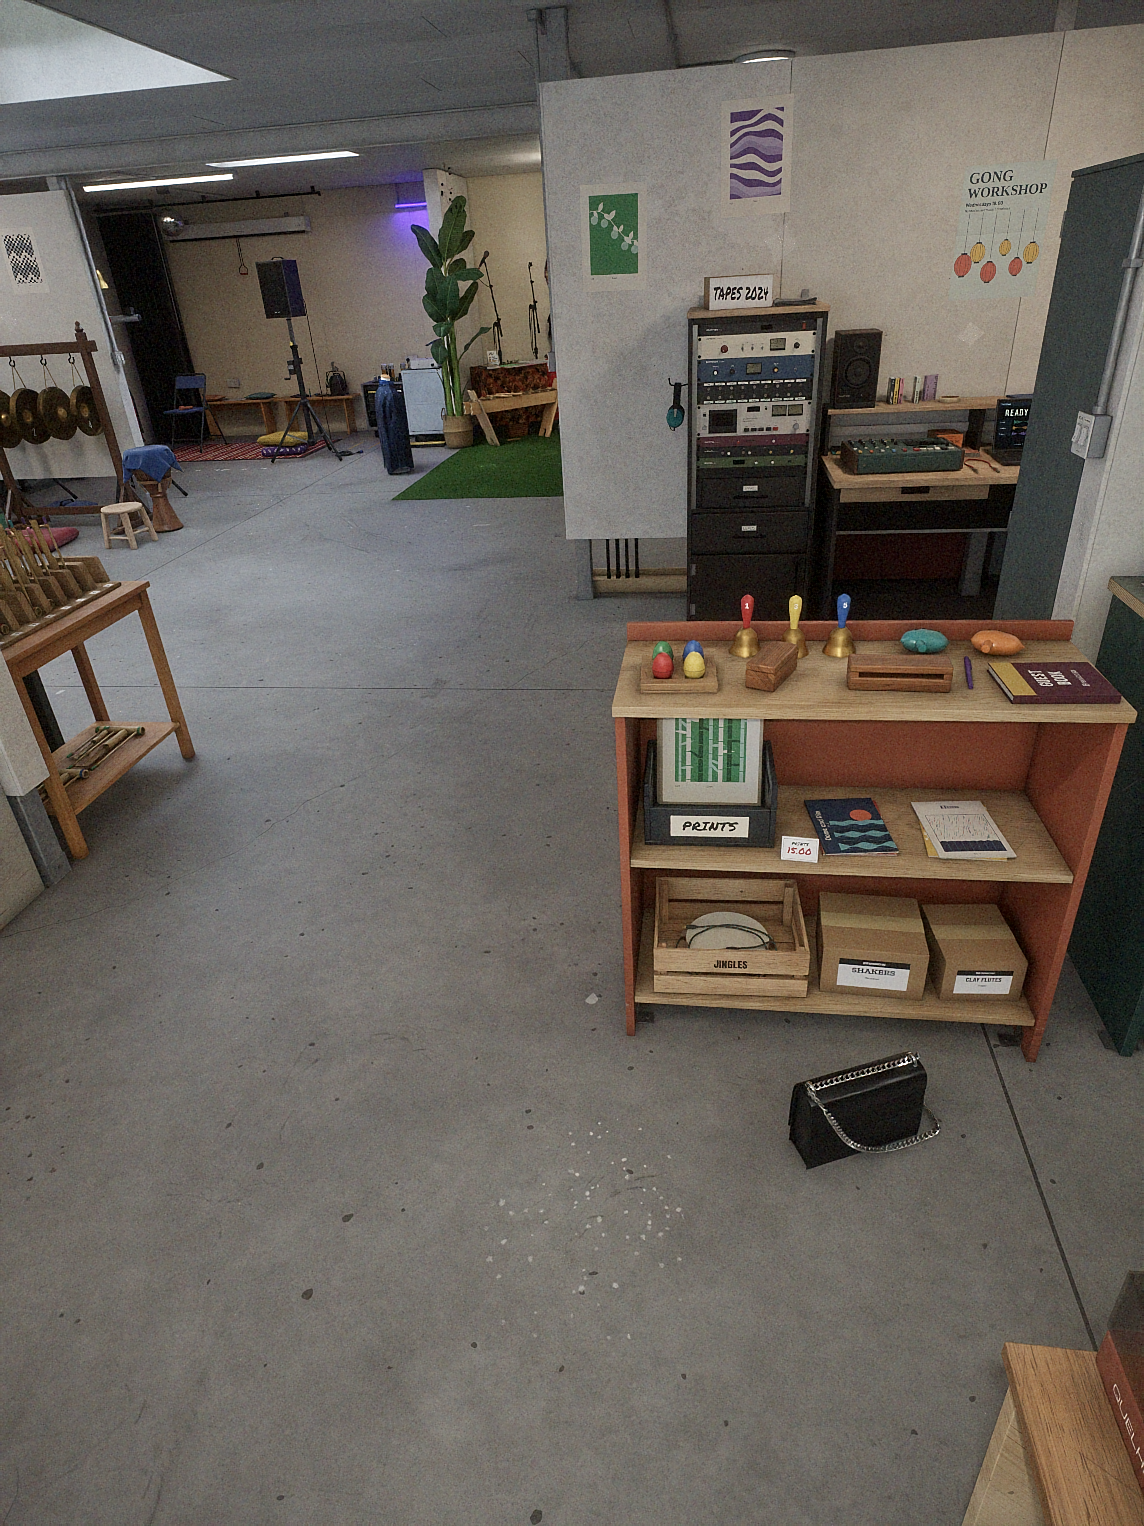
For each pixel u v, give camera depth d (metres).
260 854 2.835
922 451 3.674
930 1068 1.943
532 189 9.529
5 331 6.772
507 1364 1.464
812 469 3.860
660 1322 1.508
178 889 2.693
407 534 6.341
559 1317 1.525
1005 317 3.934
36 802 2.674
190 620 4.929
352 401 10.876
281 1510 1.306
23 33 4.551
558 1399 1.414
